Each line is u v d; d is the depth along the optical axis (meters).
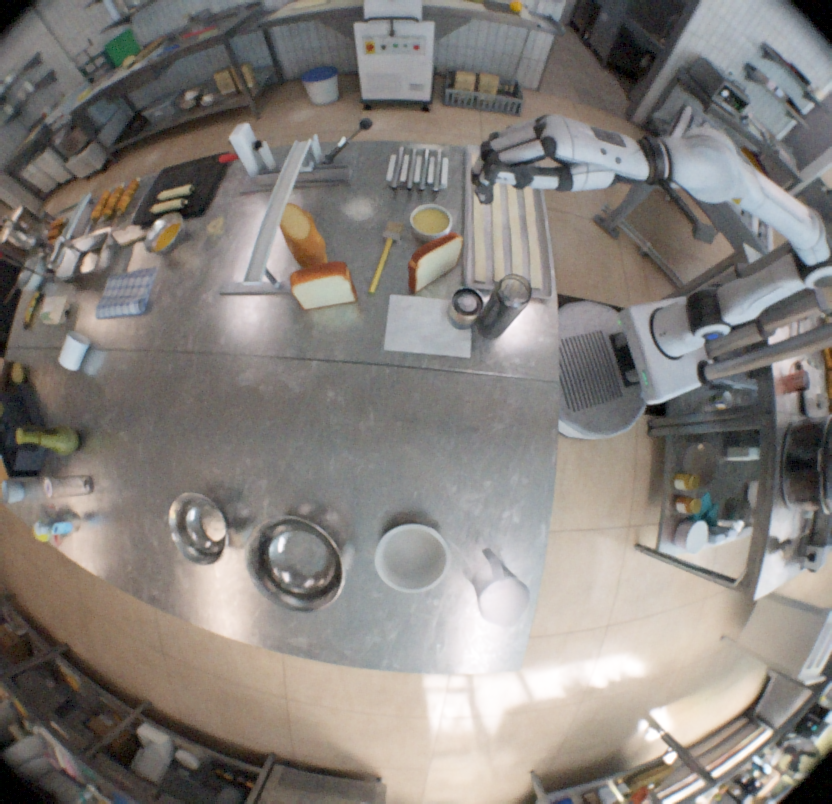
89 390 0.652
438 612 0.588
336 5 0.975
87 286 0.703
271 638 0.571
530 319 0.680
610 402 1.249
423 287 0.686
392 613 0.588
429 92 1.632
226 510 0.616
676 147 0.218
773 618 0.904
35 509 0.587
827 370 0.684
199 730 1.149
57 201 1.837
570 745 1.166
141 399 0.649
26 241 0.470
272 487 0.625
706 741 0.974
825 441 0.442
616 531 1.414
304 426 0.644
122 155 1.870
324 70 1.604
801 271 0.275
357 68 1.872
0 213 1.576
